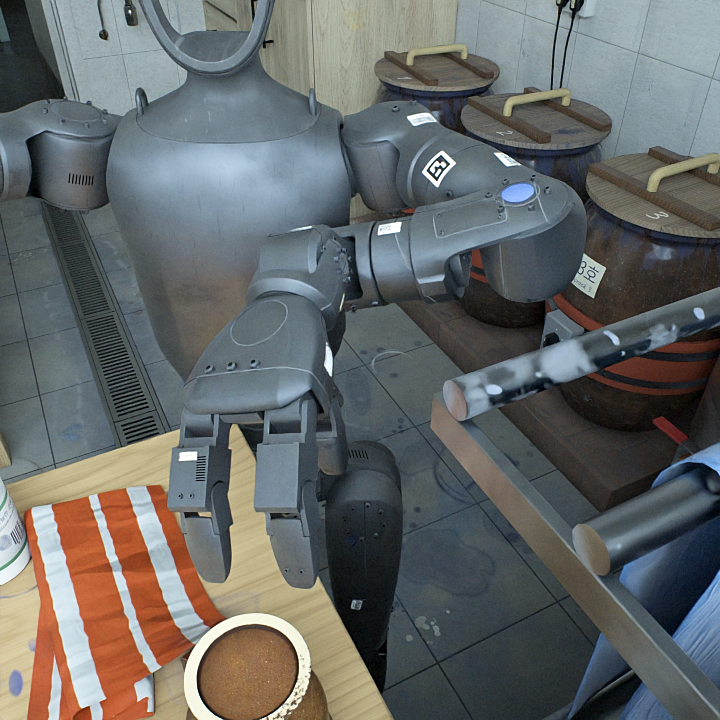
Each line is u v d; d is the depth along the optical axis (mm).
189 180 566
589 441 1739
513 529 1639
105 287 2459
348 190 588
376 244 468
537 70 2269
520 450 1839
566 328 1564
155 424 1959
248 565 554
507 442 1862
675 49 1793
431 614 1466
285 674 378
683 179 1545
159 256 600
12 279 2500
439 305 2212
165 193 571
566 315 1601
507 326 2102
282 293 426
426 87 2060
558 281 458
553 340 1589
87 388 2033
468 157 502
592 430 1770
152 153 566
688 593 457
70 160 569
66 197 589
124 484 620
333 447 467
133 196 578
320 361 388
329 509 830
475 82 2085
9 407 1968
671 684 257
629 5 1880
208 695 369
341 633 508
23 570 550
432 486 1741
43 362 2128
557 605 1483
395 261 463
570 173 1768
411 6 2459
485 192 461
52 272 2537
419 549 1594
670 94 1844
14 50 4832
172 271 605
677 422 1793
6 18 5557
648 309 1457
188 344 667
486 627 1443
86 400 1992
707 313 398
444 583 1524
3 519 514
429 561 1569
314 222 587
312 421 375
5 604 527
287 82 2634
